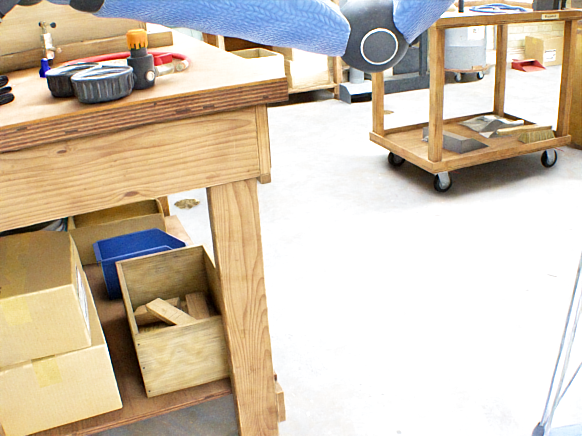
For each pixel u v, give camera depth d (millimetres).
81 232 1815
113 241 1729
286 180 3011
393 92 4521
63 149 920
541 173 2912
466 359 1673
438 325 1832
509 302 1914
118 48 1380
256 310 1202
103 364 1200
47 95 1009
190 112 947
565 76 2733
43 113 886
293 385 1629
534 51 5356
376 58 870
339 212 2629
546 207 2549
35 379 1146
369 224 2504
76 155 931
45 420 1189
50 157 916
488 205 2603
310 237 2430
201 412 1550
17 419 1161
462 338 1763
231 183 1077
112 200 983
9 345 1114
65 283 1113
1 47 1315
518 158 3121
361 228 2475
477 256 2203
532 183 2802
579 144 3195
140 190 995
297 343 1801
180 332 1249
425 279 2082
